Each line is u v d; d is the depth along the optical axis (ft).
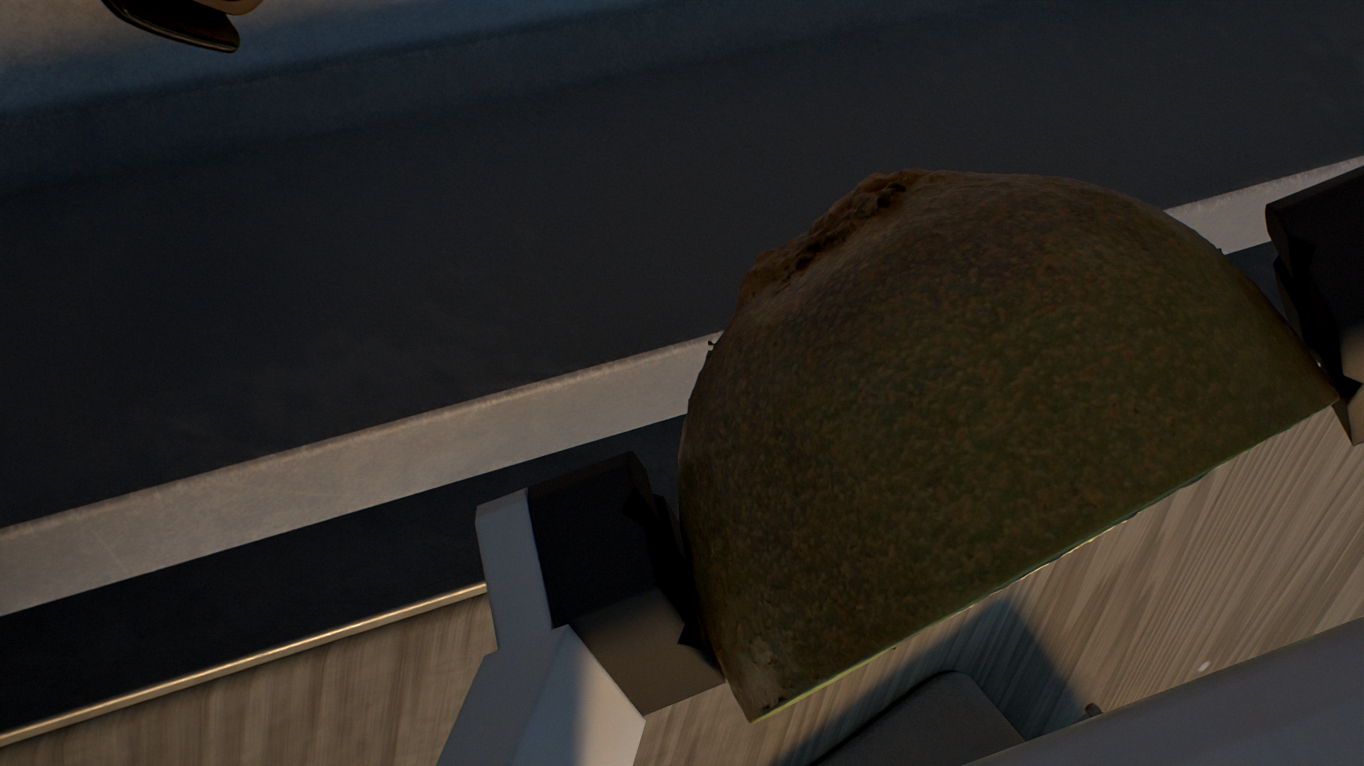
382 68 0.877
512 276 0.835
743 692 0.568
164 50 0.809
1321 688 0.457
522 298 0.828
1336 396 0.556
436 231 0.842
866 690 1.504
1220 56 1.076
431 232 0.840
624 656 0.576
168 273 0.789
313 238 0.821
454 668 1.164
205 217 0.814
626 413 0.844
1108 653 1.725
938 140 0.967
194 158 0.834
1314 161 1.033
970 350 0.508
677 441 1.240
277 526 0.770
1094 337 0.507
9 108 0.789
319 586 1.099
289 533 1.117
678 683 0.595
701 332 0.841
